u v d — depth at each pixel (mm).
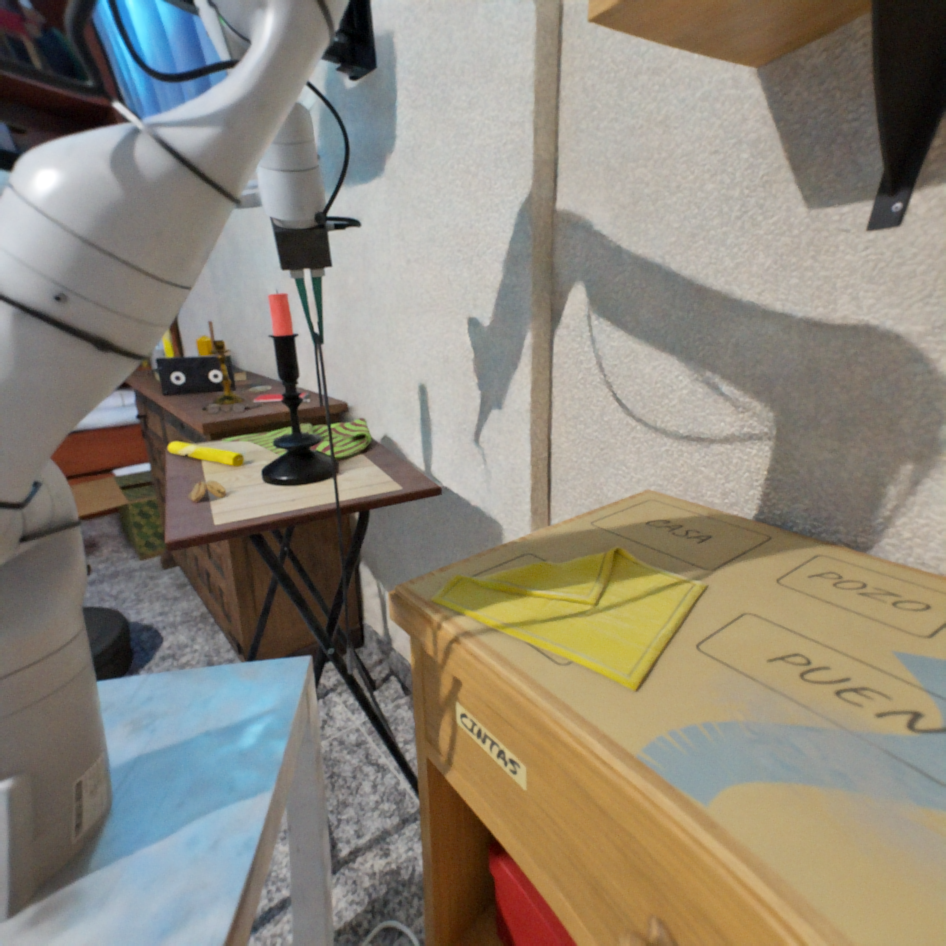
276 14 337
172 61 1758
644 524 664
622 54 725
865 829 316
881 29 457
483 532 1082
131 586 2184
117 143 346
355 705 1520
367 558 1656
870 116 557
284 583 889
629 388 804
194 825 507
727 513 690
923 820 326
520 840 471
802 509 656
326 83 1291
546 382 917
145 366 2869
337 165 1329
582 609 494
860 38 561
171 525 820
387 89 1043
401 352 1188
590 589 520
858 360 587
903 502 584
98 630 1692
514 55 799
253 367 2125
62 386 374
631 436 818
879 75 475
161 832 506
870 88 556
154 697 656
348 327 1455
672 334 736
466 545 1139
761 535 630
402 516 1432
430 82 947
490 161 872
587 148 786
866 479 602
